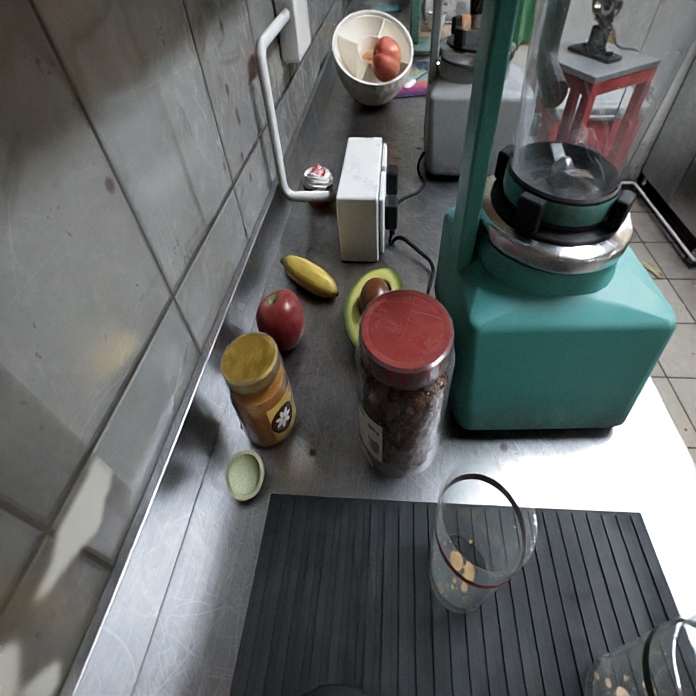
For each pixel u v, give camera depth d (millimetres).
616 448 415
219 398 441
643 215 2301
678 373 1577
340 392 469
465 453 416
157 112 332
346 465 411
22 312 215
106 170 275
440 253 492
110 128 278
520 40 1961
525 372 368
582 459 408
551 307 341
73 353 250
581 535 358
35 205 222
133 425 310
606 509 376
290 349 499
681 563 345
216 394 433
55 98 234
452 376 420
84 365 259
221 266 465
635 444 417
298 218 710
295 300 481
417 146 887
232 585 343
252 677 300
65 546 246
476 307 350
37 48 222
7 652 211
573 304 341
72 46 245
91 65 261
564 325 341
